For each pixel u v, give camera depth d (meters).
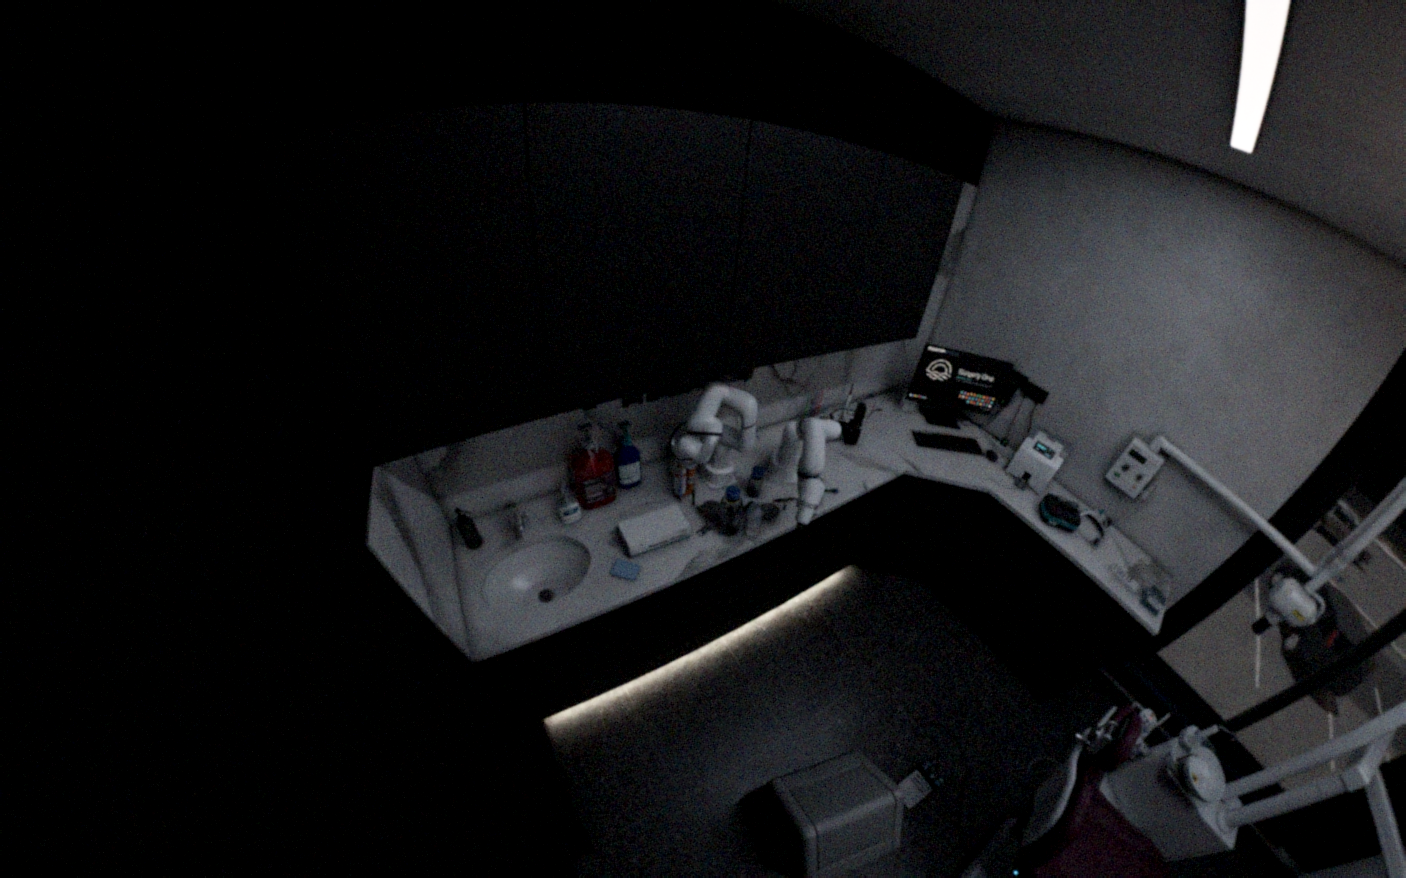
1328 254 0.573
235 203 0.320
